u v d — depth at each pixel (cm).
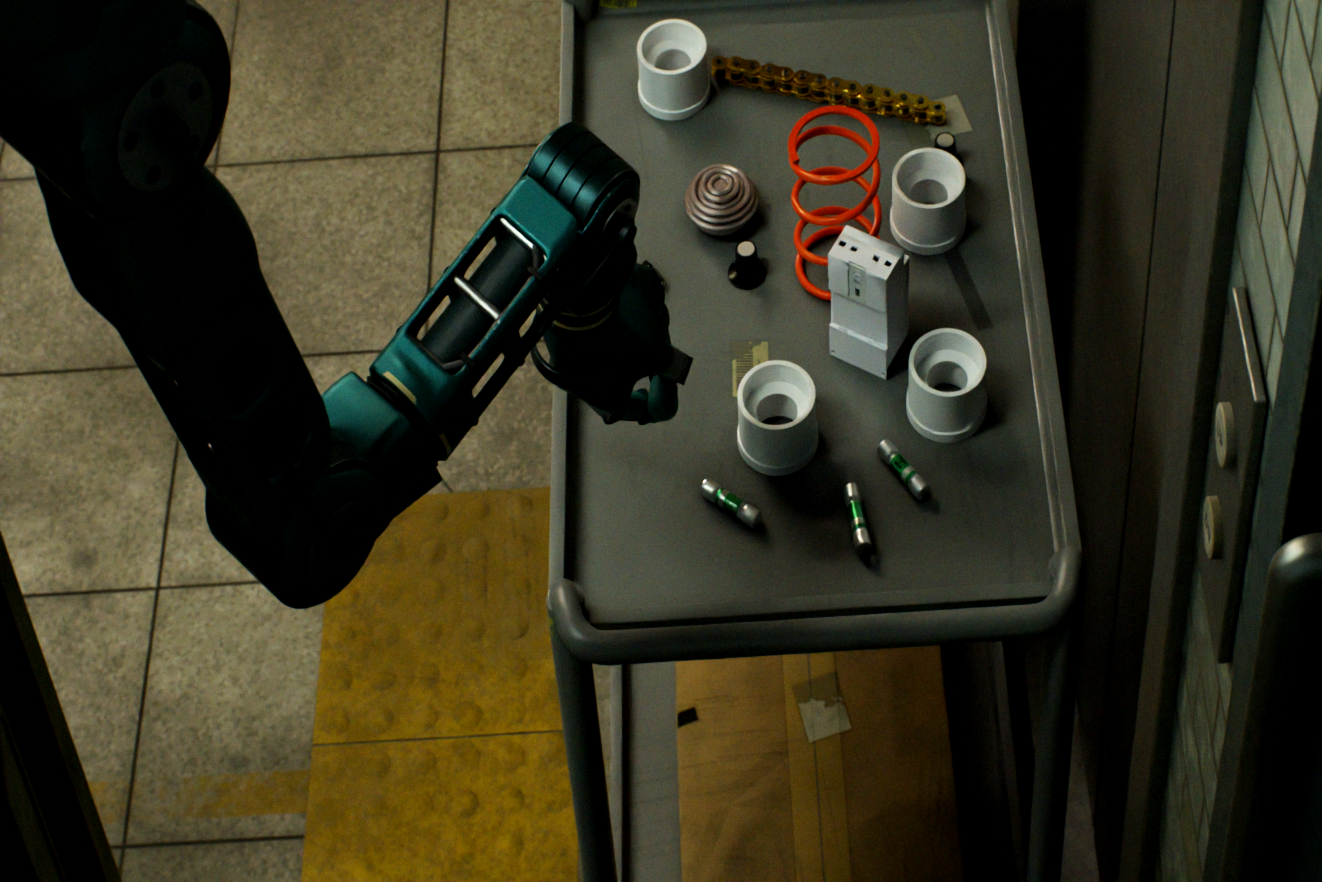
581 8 228.2
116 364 305.5
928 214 207.8
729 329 206.6
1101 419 241.0
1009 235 211.6
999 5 225.4
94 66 118.4
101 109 121.0
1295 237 126.0
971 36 226.5
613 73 225.5
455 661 277.1
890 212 212.6
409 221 317.8
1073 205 255.2
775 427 194.1
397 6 342.3
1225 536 144.5
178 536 289.2
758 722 230.9
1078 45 243.6
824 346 205.1
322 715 273.6
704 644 179.7
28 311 311.4
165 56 122.6
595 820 203.4
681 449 199.3
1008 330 205.3
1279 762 141.3
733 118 221.4
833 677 233.4
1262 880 149.0
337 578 153.8
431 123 328.3
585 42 228.1
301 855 263.3
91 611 283.3
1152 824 179.6
